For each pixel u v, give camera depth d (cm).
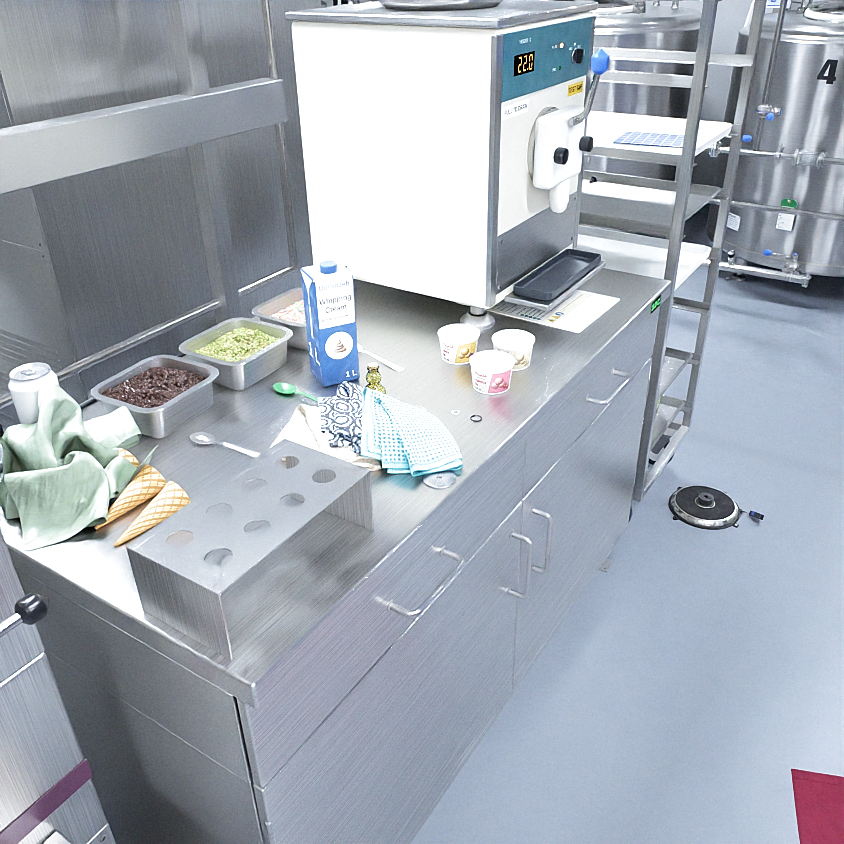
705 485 263.1
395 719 126.0
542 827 162.9
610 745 179.2
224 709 93.4
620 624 210.6
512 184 153.9
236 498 99.4
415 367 151.0
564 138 155.1
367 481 105.1
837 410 302.7
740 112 212.8
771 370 331.4
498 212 152.1
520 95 146.5
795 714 185.4
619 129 220.7
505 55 138.2
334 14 149.3
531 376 147.0
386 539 107.7
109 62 212.4
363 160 160.9
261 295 285.4
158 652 96.6
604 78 187.2
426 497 115.7
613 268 224.3
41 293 223.3
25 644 87.0
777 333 362.0
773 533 241.4
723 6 462.2
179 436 131.3
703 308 241.8
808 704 187.7
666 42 387.4
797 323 370.8
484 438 129.0
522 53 143.0
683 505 250.0
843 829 161.1
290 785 103.7
